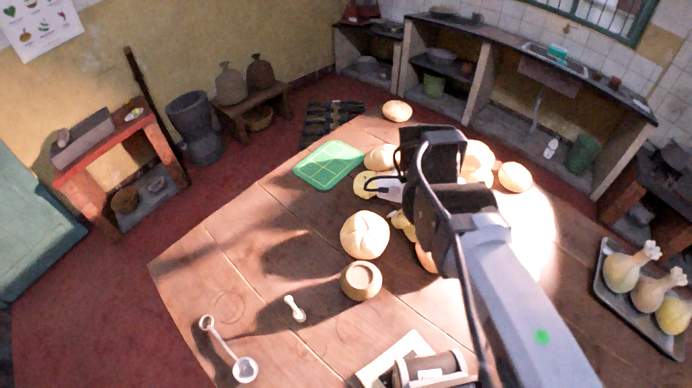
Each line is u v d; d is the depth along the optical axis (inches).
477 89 74.96
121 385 34.10
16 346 32.76
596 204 63.00
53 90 37.82
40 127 38.65
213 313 17.60
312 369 15.31
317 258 20.88
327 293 18.93
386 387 14.06
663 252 44.03
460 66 84.11
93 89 46.56
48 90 36.76
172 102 63.99
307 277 19.78
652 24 35.90
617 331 14.34
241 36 73.28
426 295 18.63
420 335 16.69
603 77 52.97
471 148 20.83
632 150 46.69
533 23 62.90
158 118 64.77
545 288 18.03
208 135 71.47
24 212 38.84
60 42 33.82
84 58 40.66
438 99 94.78
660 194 39.50
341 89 104.24
